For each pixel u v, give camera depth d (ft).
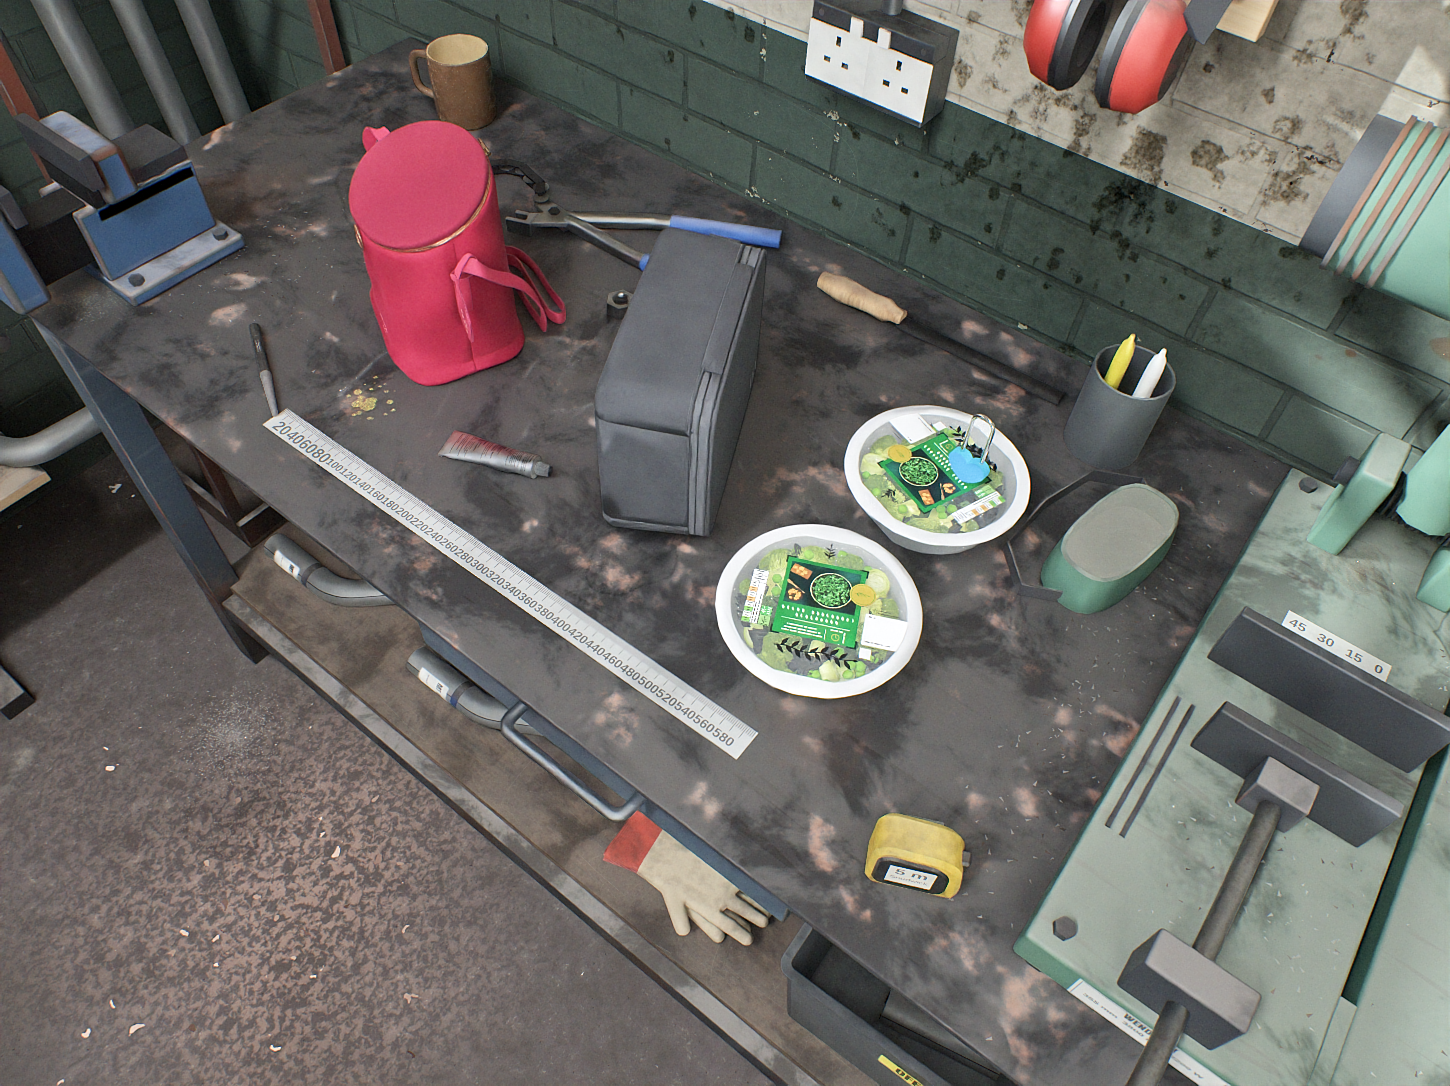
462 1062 4.917
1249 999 2.095
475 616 2.992
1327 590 2.977
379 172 3.349
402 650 5.480
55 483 6.928
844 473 3.394
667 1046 5.001
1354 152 2.243
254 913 5.300
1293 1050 2.205
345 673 5.380
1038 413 3.607
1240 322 3.333
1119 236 3.412
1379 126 2.254
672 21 4.018
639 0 4.055
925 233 3.900
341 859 5.494
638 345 2.779
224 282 3.852
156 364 3.571
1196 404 3.626
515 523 3.208
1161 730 2.669
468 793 5.067
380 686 5.342
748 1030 4.457
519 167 4.288
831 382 3.657
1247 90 2.888
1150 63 2.529
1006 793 2.723
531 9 4.458
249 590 5.670
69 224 3.552
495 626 2.974
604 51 4.345
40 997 5.002
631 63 4.292
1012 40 3.222
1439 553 2.983
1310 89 2.786
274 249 3.984
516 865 5.517
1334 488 3.228
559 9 4.354
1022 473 3.224
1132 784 2.572
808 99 3.849
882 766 2.756
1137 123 3.141
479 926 5.313
